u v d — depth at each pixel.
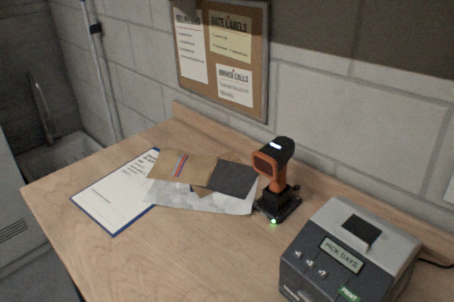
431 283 0.635
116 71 1.575
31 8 1.896
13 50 1.892
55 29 2.020
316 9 0.698
